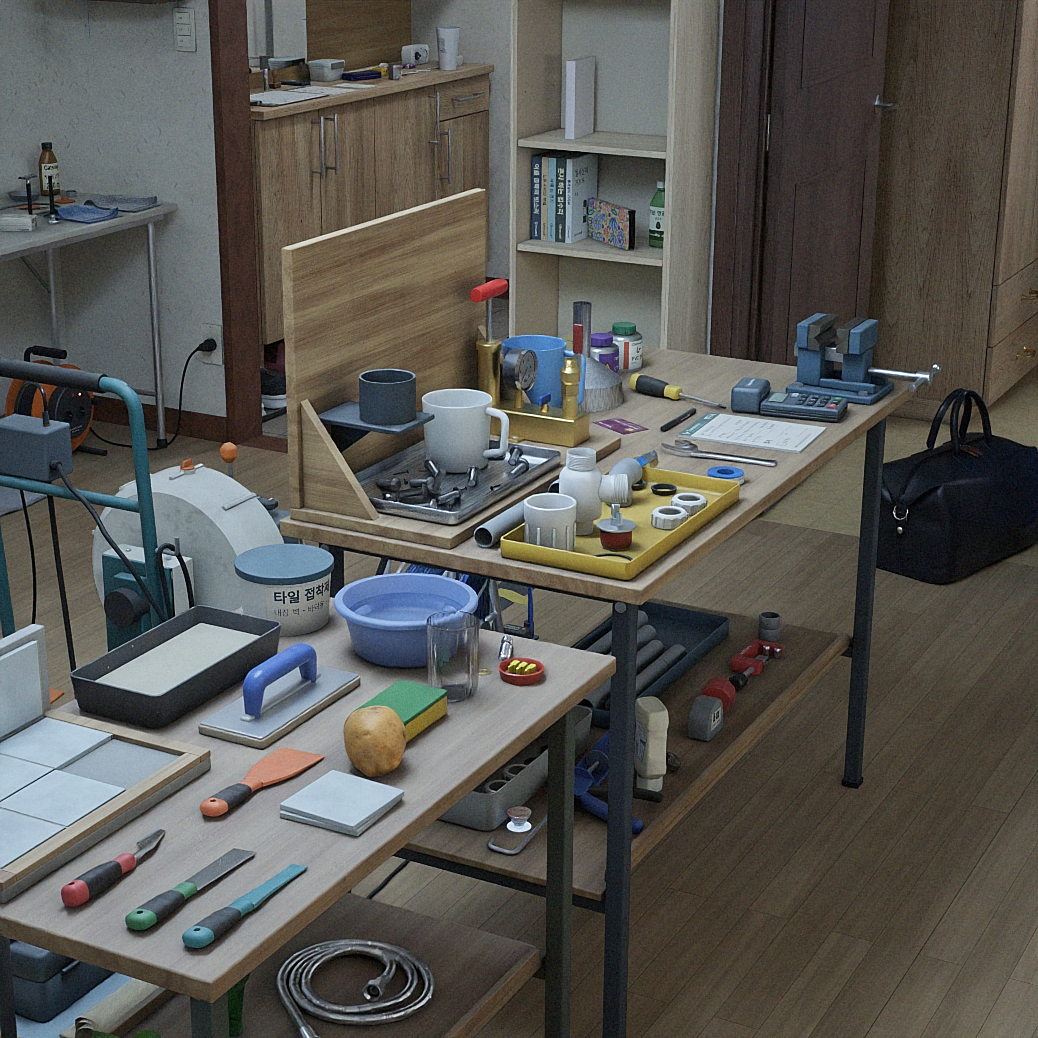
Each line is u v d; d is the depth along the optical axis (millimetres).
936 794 3873
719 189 5027
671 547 2814
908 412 6301
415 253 3096
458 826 3101
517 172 5007
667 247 4865
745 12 4868
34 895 2066
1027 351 6466
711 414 3453
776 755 4028
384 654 2607
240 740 2402
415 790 2293
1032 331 6534
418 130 7158
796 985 3235
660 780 3213
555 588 2739
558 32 5081
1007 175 5945
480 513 2909
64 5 5836
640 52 5016
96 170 5956
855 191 5705
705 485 3050
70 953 1994
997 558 5067
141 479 3274
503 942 2820
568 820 2699
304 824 2214
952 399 5002
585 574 2727
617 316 5258
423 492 2955
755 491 3070
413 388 2881
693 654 3680
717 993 3211
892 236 6162
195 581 3654
